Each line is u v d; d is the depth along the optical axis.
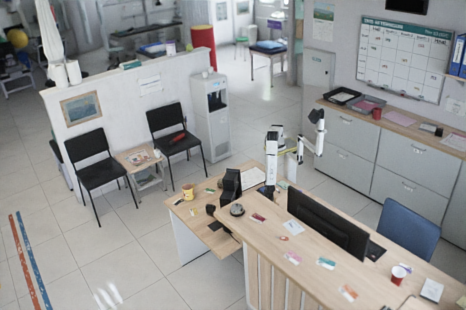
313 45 4.081
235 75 7.407
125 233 3.445
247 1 9.363
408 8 2.960
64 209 3.814
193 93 4.164
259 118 5.528
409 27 3.055
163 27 9.189
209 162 4.500
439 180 2.888
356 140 3.490
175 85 4.097
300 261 1.627
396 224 2.258
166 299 2.757
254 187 2.741
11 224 3.617
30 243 3.355
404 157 3.102
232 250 2.197
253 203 2.019
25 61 8.987
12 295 2.796
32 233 3.484
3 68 7.658
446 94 3.025
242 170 2.953
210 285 2.862
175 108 4.085
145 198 3.923
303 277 1.548
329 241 1.727
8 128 5.872
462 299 1.730
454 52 2.573
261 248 1.717
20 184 4.296
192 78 4.053
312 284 1.511
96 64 9.038
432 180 2.945
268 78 7.133
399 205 2.216
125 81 3.681
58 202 3.931
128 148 4.027
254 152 4.650
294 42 6.225
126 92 3.739
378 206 3.579
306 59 4.140
